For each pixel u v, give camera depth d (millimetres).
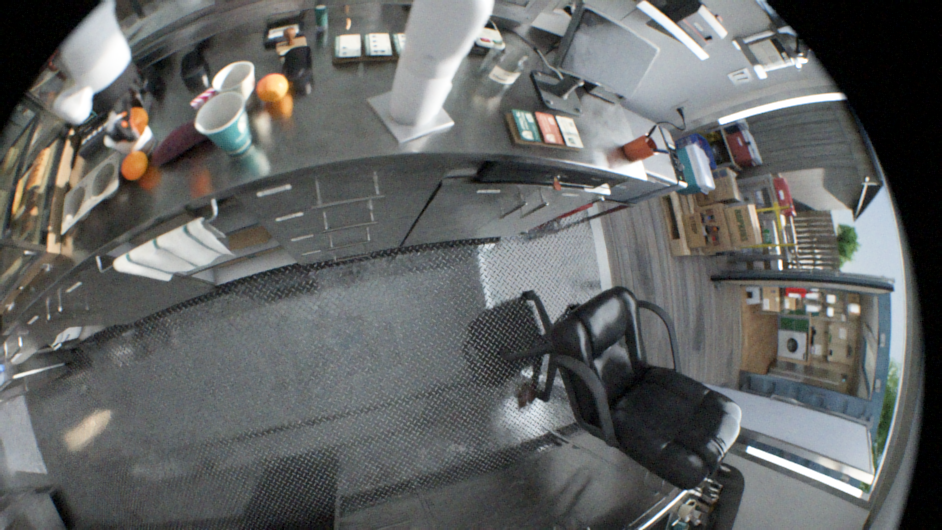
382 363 1436
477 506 1323
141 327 1058
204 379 1207
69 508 898
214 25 214
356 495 1503
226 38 273
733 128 1439
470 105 476
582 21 243
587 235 1640
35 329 336
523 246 1536
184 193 365
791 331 3043
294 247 893
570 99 520
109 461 1049
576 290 1669
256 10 233
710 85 423
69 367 886
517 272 1549
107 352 995
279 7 253
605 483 1230
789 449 691
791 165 977
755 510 776
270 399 1316
